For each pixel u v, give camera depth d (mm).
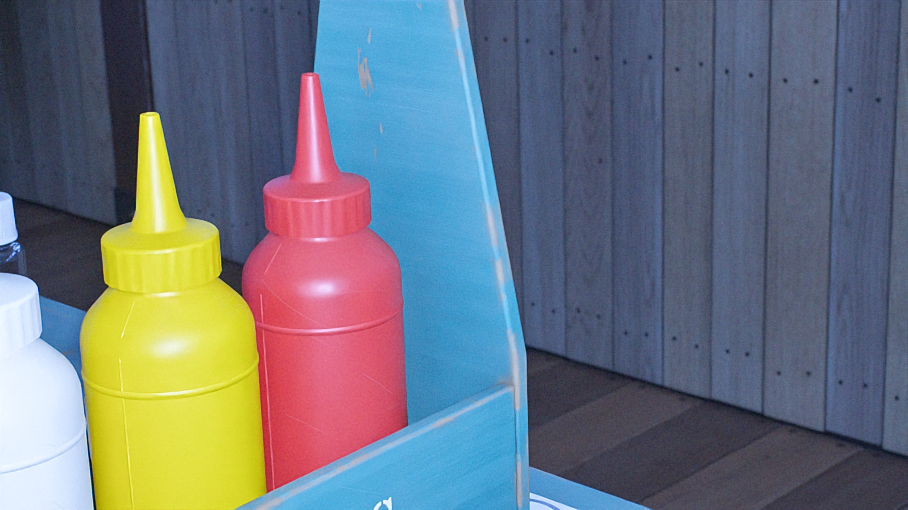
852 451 2588
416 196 714
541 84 2855
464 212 699
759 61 2556
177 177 3586
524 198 2941
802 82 2517
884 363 2537
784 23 2515
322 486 627
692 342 2766
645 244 2785
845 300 2555
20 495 568
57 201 3910
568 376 2902
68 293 3389
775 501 2448
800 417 2660
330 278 670
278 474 697
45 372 574
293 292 670
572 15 2777
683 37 2638
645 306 2815
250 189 3432
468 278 706
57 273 3510
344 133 731
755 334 2678
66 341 958
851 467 2535
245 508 604
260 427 651
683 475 2529
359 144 727
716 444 2626
